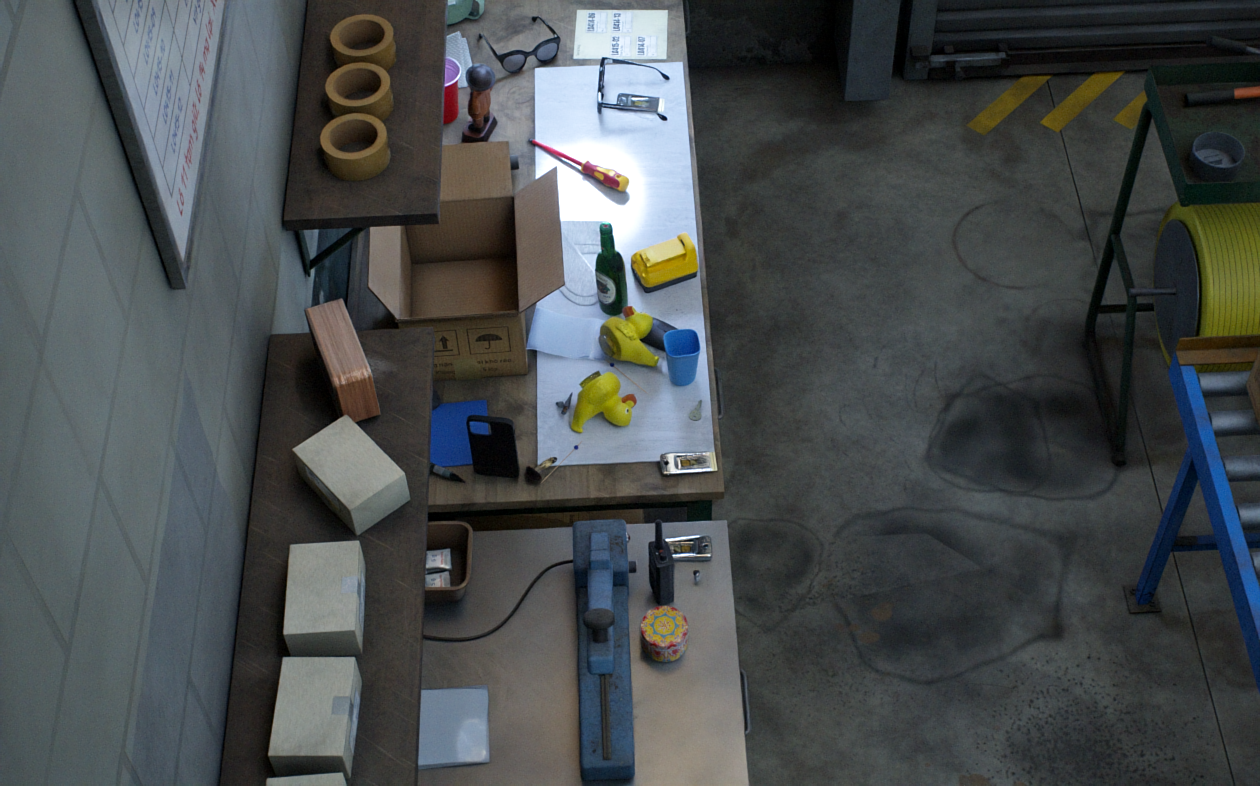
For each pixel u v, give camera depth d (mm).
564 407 3287
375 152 2805
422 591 2363
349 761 2191
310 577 2305
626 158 3696
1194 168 3632
